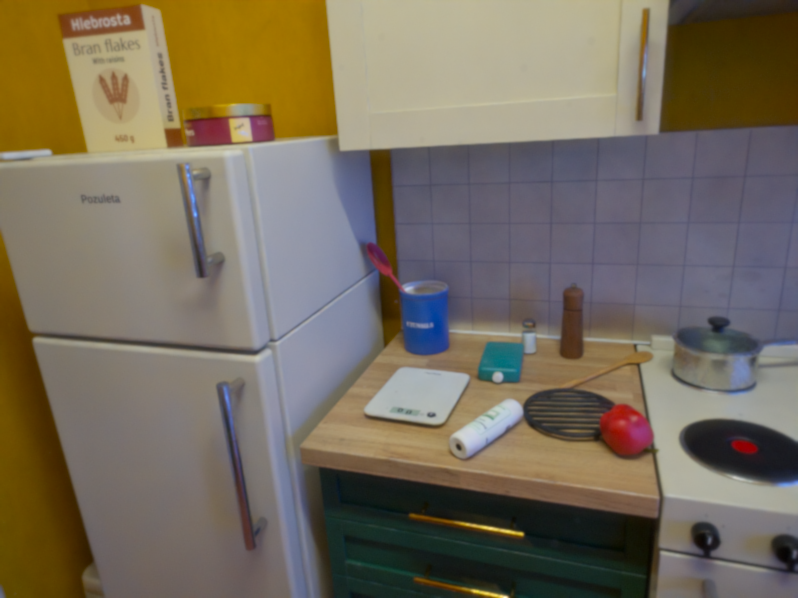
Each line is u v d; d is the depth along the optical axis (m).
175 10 1.508
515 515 0.980
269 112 1.076
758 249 1.226
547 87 0.986
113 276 1.015
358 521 1.093
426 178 1.418
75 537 1.622
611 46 0.935
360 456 0.990
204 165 0.879
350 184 1.301
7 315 1.405
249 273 0.928
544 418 1.066
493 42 0.992
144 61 1.110
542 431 1.023
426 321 1.358
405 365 1.338
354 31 1.057
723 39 1.137
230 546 1.140
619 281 1.343
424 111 1.061
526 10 0.960
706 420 1.004
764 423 0.997
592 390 1.160
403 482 1.027
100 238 0.996
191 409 1.055
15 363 1.430
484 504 0.994
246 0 1.436
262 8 1.429
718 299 1.284
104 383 1.111
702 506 0.820
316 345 1.169
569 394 1.113
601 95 0.963
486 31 0.990
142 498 1.184
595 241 1.332
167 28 1.533
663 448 0.945
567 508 0.933
